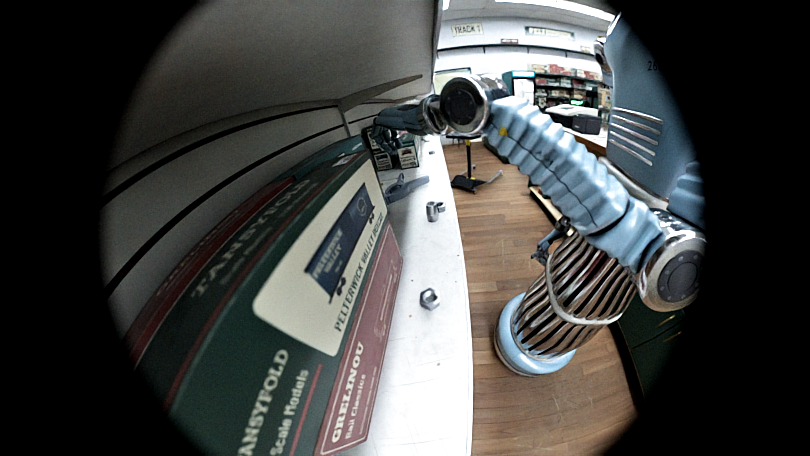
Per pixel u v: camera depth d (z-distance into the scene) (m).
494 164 2.755
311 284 0.106
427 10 0.094
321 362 0.098
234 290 0.057
